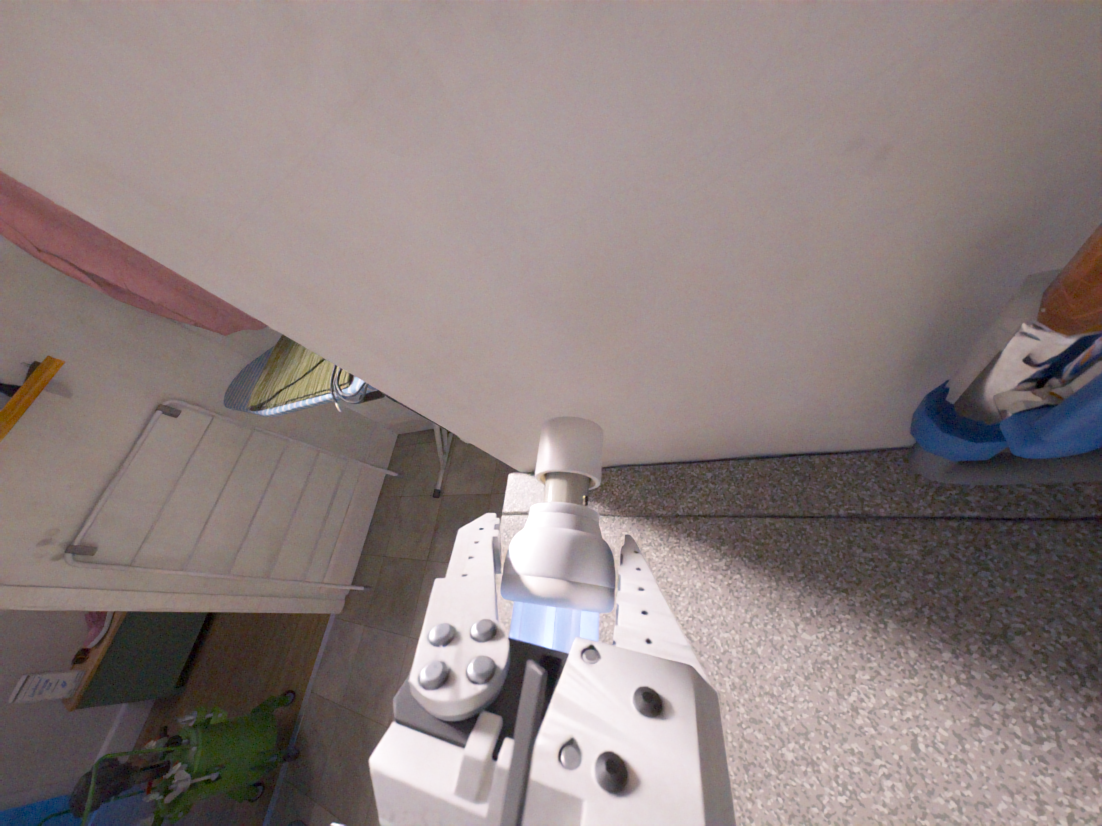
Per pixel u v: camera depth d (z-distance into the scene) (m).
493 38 0.088
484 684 0.074
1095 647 0.183
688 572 0.287
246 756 1.406
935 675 0.204
